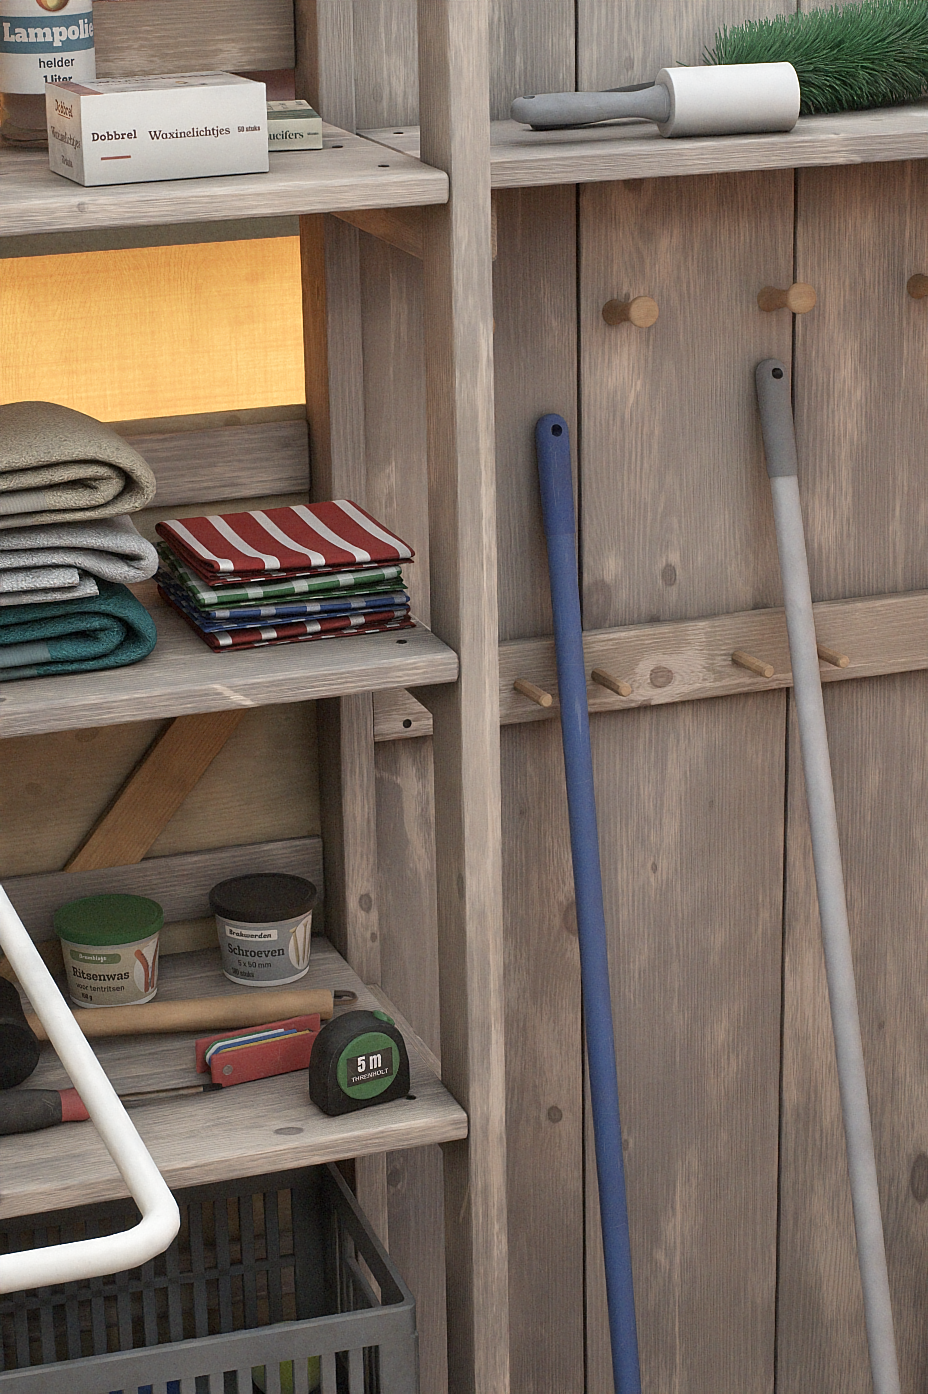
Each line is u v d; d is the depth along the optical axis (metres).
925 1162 2.829
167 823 2.496
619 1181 2.541
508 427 2.464
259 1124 2.223
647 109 2.245
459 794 2.163
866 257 2.528
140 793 2.465
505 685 2.508
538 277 2.434
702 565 2.562
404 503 2.453
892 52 2.371
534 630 2.526
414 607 2.483
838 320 2.537
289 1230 2.643
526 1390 2.753
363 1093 2.234
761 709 2.623
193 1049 2.349
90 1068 1.418
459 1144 2.270
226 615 2.117
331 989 2.452
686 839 2.636
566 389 2.471
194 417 2.400
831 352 2.543
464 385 2.063
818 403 2.553
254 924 2.434
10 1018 2.267
